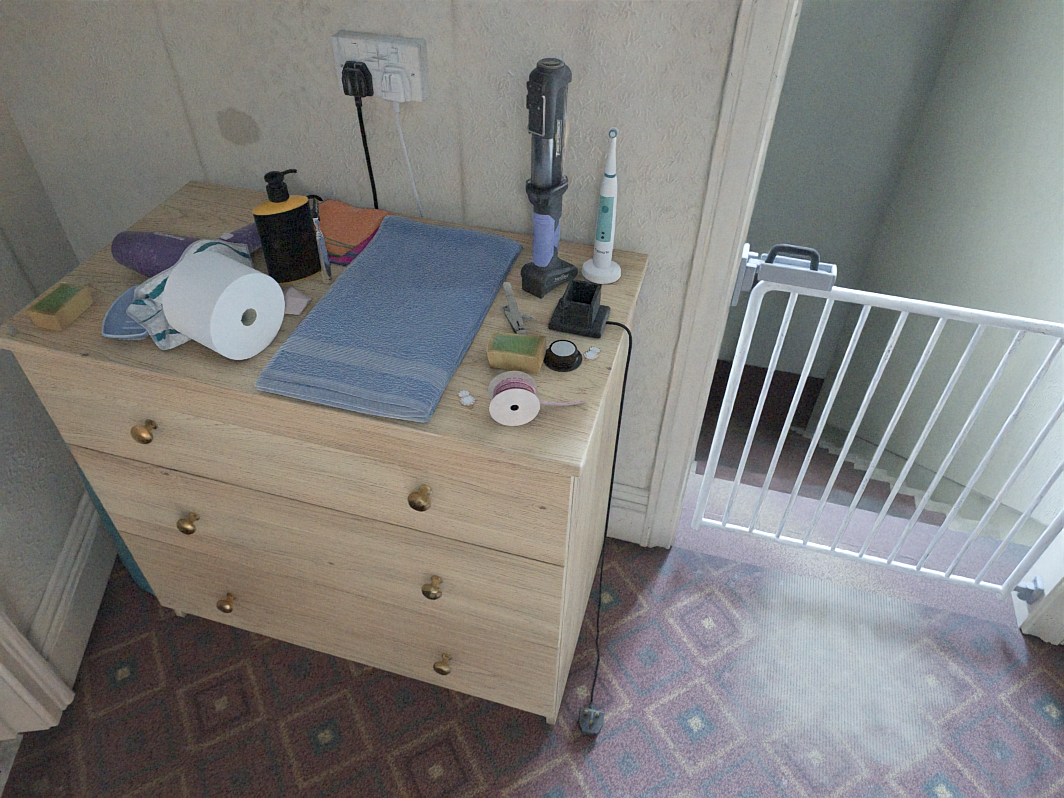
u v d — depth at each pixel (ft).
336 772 4.775
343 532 4.013
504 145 4.178
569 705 5.109
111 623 5.509
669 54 3.627
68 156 5.124
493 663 4.524
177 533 4.552
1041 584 5.342
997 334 8.051
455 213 4.561
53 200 5.443
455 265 4.030
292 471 3.766
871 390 4.669
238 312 3.380
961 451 8.377
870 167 17.297
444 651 4.598
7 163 4.944
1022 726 5.045
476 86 4.000
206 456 3.895
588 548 4.763
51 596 5.022
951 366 9.262
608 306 3.826
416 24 3.871
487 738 4.942
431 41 3.907
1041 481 6.453
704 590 5.775
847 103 16.541
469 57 3.907
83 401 3.876
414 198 4.572
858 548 6.079
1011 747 4.943
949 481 8.548
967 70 11.210
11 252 4.916
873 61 15.864
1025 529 6.559
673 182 4.047
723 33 3.501
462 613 4.231
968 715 5.094
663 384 4.991
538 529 3.515
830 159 17.427
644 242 4.334
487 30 3.791
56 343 3.618
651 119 3.857
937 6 14.920
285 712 5.049
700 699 5.151
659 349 4.810
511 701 4.797
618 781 4.758
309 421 3.457
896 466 10.657
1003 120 9.229
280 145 4.589
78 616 5.279
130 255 3.845
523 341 3.499
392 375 3.379
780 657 5.383
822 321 4.447
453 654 4.591
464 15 3.774
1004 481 7.159
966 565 5.974
